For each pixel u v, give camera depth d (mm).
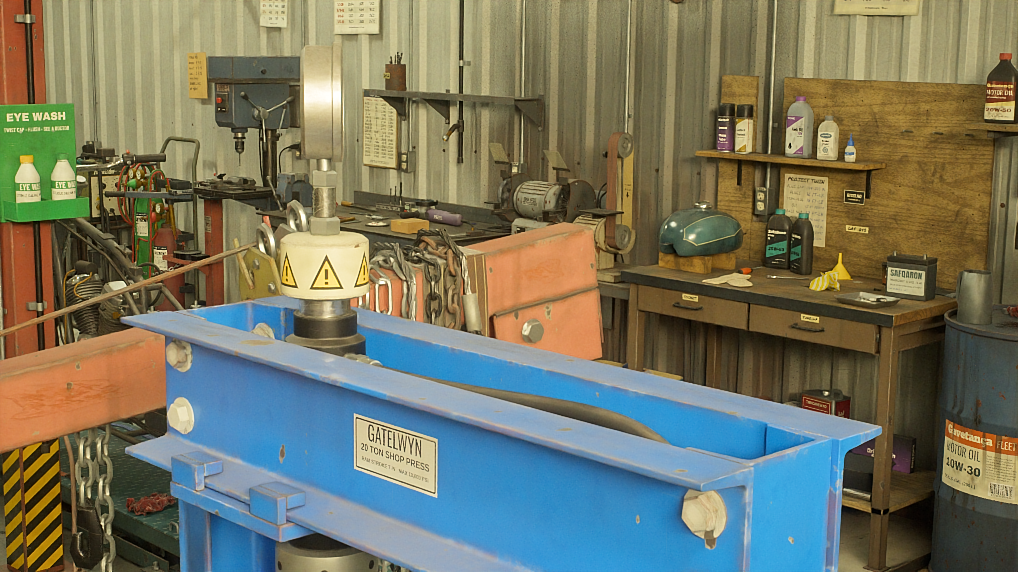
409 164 7425
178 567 4887
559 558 1120
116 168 9193
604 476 1076
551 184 6373
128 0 9334
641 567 1060
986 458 4643
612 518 1075
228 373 1423
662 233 5680
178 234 8714
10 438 1825
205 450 1463
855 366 5738
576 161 6690
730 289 5331
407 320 1467
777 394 6025
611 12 6446
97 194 9126
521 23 6838
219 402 1441
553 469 1114
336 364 1270
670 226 5653
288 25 8135
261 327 1547
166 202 8561
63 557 4912
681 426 1160
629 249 6078
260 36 8305
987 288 4764
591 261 2294
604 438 1049
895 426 5636
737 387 6134
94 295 5598
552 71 6710
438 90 7316
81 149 9977
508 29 6914
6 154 4524
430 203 7035
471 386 1281
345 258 1354
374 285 2083
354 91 7789
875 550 5045
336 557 1389
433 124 7370
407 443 1236
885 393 4950
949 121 5280
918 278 5109
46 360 1853
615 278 5988
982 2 5200
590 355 2313
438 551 1193
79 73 9882
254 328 1558
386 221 7059
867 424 1097
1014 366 4551
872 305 4948
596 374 1246
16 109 4527
